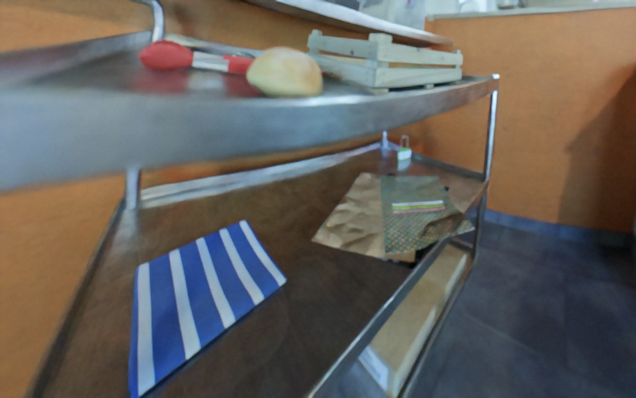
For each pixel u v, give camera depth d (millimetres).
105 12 144
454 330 222
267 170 338
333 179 414
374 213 317
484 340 197
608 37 753
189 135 56
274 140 98
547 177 683
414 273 172
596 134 653
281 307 91
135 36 134
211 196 197
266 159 376
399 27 685
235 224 164
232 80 172
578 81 768
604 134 635
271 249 158
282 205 259
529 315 246
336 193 358
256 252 140
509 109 880
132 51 117
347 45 363
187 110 59
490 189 776
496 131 872
